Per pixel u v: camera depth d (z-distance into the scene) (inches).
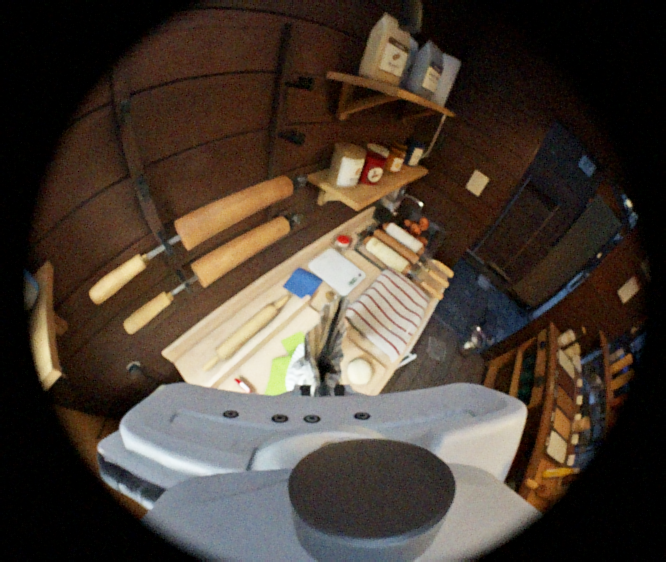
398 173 30.85
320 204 29.96
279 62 10.77
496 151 37.19
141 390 19.90
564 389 29.56
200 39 5.57
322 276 36.67
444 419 3.25
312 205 29.84
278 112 14.14
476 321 84.66
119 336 13.92
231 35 6.67
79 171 5.16
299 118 17.17
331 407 3.96
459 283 96.78
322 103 17.58
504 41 16.98
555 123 40.80
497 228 87.40
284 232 21.36
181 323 21.82
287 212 26.42
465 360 71.72
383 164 23.69
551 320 45.94
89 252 8.38
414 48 14.36
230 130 12.99
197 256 18.88
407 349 32.50
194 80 7.80
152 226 11.89
